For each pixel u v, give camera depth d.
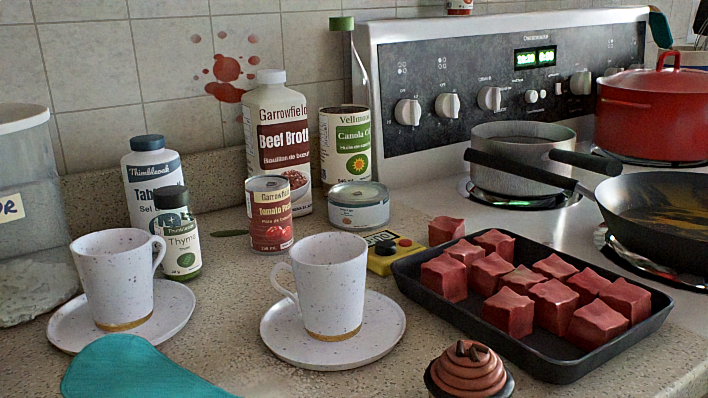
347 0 0.908
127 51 0.747
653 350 0.512
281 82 0.776
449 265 0.591
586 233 0.768
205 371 0.498
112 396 0.463
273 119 0.764
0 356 0.526
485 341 0.514
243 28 0.826
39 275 0.655
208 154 0.833
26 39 0.681
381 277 0.653
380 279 0.649
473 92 1.010
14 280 0.629
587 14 1.146
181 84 0.798
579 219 0.814
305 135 0.799
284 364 0.504
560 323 0.527
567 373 0.453
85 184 0.748
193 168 0.825
